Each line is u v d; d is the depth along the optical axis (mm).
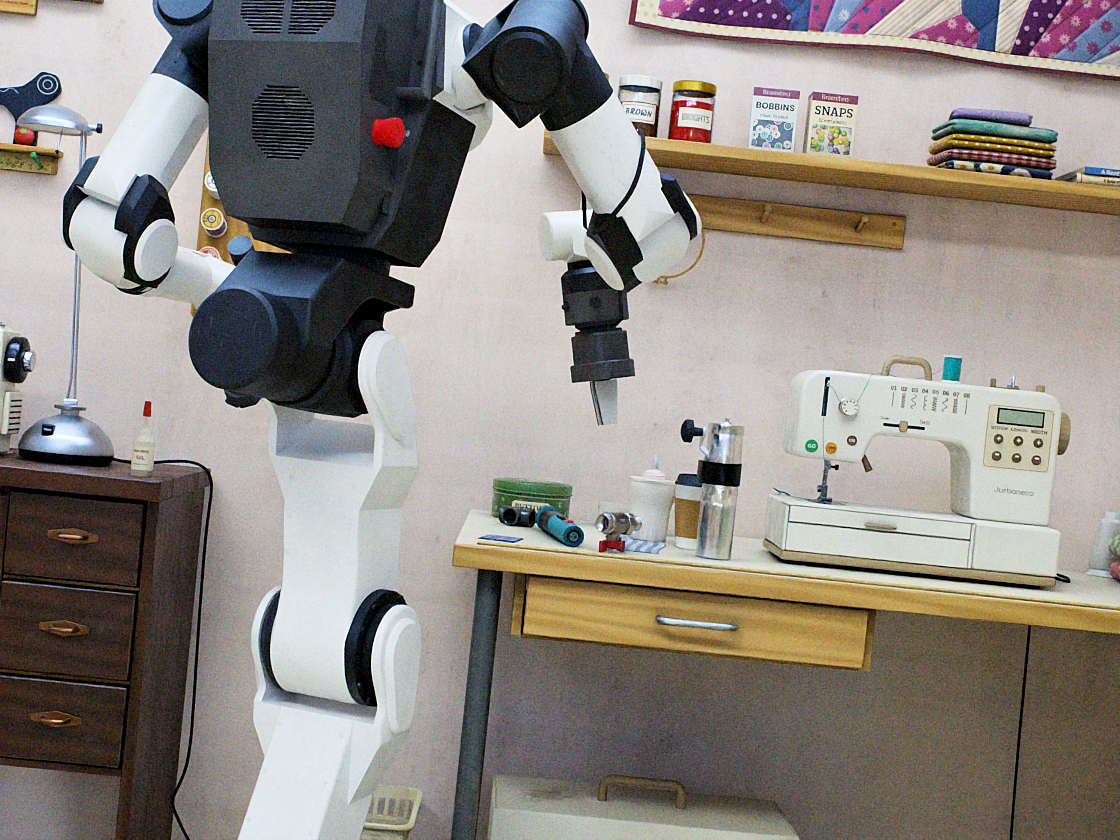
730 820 2564
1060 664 2912
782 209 2868
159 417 2881
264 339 1816
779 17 2853
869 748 2912
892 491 2900
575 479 2893
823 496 2568
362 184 1868
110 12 2860
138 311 2875
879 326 2891
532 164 2876
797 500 2523
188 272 2198
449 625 2897
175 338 2877
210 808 2901
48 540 2493
